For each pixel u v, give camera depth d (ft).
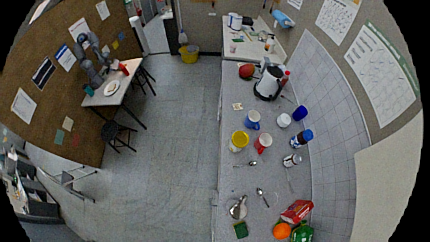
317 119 2.094
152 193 4.486
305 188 1.956
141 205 4.228
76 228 2.934
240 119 2.596
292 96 2.897
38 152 4.437
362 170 0.484
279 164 2.197
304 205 1.512
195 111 6.077
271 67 2.286
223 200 1.951
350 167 1.117
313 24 1.697
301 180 2.035
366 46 0.607
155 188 4.583
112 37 4.407
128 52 6.147
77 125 3.396
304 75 2.463
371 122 0.800
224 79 3.060
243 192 2.004
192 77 7.028
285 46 3.186
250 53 3.600
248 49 3.702
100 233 3.260
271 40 3.248
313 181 1.968
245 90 2.921
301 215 1.392
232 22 4.035
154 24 11.106
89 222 3.394
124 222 3.789
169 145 5.370
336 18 0.976
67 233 2.130
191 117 5.942
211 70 7.284
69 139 2.961
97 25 3.111
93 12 2.482
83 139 3.736
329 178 1.543
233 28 4.210
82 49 2.383
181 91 6.592
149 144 5.369
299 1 1.791
